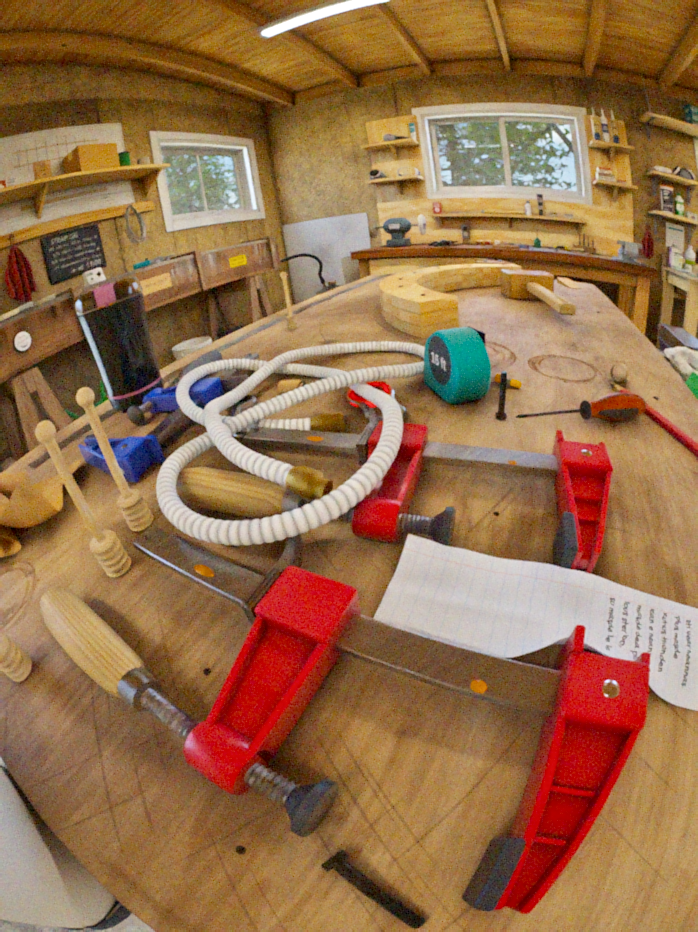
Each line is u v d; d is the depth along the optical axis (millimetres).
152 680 139
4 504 241
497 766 108
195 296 2436
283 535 193
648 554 172
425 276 790
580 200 1890
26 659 157
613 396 283
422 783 109
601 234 1953
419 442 255
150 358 459
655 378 362
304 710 143
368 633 153
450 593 183
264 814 104
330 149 2465
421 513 237
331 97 2153
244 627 183
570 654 119
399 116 2084
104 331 396
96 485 321
